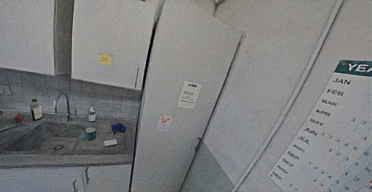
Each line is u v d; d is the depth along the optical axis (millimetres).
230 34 713
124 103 1183
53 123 868
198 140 1016
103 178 801
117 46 713
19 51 524
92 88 1013
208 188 843
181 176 1157
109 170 792
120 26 675
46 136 860
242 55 737
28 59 554
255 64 638
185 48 647
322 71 364
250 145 595
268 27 582
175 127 856
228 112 786
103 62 718
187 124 888
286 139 446
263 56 596
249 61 680
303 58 424
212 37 678
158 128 801
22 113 825
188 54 668
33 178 599
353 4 297
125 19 669
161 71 650
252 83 642
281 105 485
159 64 630
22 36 507
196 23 611
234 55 807
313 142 362
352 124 282
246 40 719
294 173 396
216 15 1110
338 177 289
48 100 904
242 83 709
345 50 310
